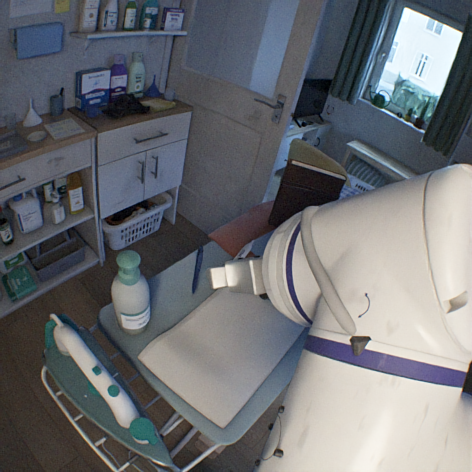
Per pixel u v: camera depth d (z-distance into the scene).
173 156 1.761
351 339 0.130
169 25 1.369
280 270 0.222
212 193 1.977
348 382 0.122
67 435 0.987
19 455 0.820
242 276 0.296
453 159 2.623
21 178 1.036
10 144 1.003
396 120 2.894
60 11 0.997
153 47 1.571
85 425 1.054
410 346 0.116
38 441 0.910
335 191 0.793
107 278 1.700
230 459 1.104
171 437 1.129
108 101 1.472
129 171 1.551
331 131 3.428
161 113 1.489
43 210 1.422
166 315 0.602
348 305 0.142
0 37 0.844
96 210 1.494
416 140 2.843
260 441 1.196
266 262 0.249
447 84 2.322
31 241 1.251
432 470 0.097
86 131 1.189
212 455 1.091
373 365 0.119
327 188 0.792
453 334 0.108
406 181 0.150
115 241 1.808
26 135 1.088
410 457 0.099
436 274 0.109
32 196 1.250
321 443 0.115
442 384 0.114
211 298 0.654
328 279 0.155
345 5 2.610
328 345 0.140
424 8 2.184
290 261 0.211
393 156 3.084
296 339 0.624
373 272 0.139
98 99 1.387
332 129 3.410
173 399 0.473
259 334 0.611
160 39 1.568
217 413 0.462
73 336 0.382
